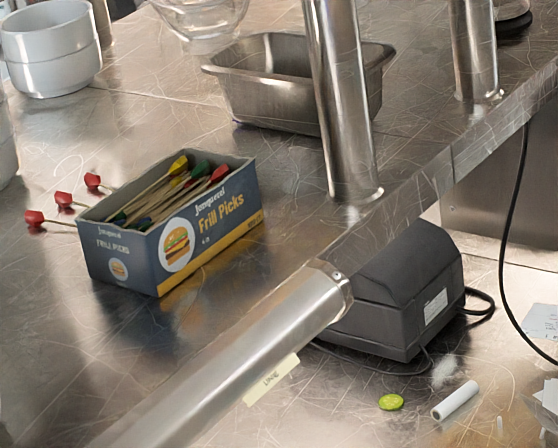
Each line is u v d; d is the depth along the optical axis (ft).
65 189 3.758
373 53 3.828
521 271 6.350
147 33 4.889
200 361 2.862
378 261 5.749
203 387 2.809
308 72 4.011
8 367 2.947
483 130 3.781
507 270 6.379
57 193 3.657
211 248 3.244
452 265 5.938
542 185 6.331
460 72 3.853
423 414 5.458
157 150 3.903
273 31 4.047
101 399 2.779
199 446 5.495
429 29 4.474
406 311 5.671
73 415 2.740
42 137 4.137
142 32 4.909
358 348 5.911
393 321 5.693
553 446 5.126
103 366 2.894
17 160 3.819
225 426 5.596
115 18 20.700
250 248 3.278
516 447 5.161
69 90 4.432
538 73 4.017
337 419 5.521
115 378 2.844
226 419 5.641
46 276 3.308
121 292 3.178
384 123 3.829
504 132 3.892
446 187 3.659
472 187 6.608
